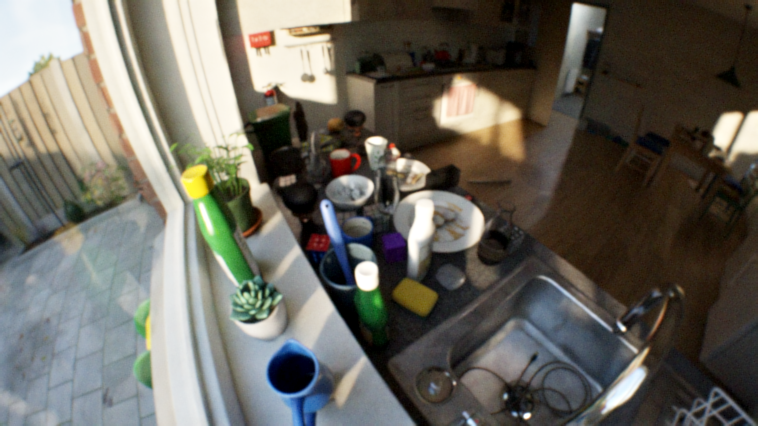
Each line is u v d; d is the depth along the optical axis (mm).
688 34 2162
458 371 631
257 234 571
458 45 3296
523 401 579
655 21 2492
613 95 3620
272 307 374
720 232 1913
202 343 316
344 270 562
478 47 3483
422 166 1017
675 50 2441
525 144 3356
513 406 566
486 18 2865
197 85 495
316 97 2680
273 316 350
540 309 673
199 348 309
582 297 573
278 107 1086
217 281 467
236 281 420
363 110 2697
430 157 3016
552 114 4496
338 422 294
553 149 3276
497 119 3843
